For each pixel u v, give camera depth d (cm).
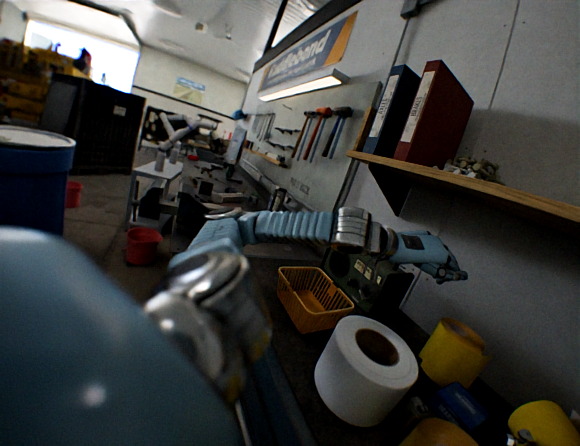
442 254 37.3
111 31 1017.7
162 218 227.3
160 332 9.0
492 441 28.1
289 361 37.7
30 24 908.8
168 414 5.9
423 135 54.6
